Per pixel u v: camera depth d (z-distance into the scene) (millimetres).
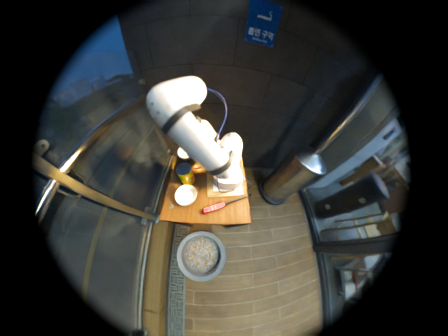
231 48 408
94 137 264
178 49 394
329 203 954
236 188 492
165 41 339
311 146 1054
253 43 372
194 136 164
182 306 509
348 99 494
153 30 267
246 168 1500
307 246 864
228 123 906
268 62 459
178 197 438
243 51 419
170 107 131
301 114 756
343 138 746
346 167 844
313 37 252
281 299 550
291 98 650
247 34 329
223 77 569
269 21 247
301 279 649
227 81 593
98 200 292
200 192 478
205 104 746
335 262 689
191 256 412
